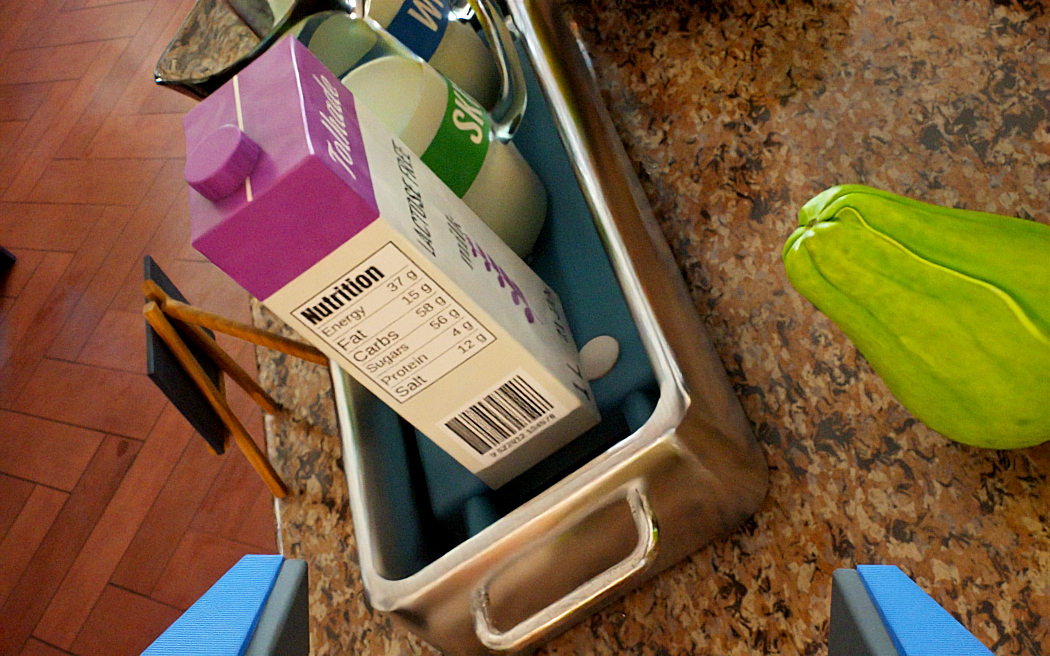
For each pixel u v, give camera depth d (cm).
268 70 61.1
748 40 82.2
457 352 62.9
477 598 62.5
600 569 63.7
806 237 52.4
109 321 301.3
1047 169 65.4
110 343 296.2
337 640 74.5
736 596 62.3
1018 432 54.5
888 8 77.1
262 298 59.1
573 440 68.9
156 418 271.4
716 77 82.0
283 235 57.4
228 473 249.4
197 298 286.6
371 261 59.0
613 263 66.7
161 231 309.8
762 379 68.1
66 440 285.2
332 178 56.2
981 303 52.1
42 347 311.5
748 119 78.5
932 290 52.2
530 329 66.2
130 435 273.3
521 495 70.6
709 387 63.4
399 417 75.9
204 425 77.9
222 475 250.1
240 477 246.9
